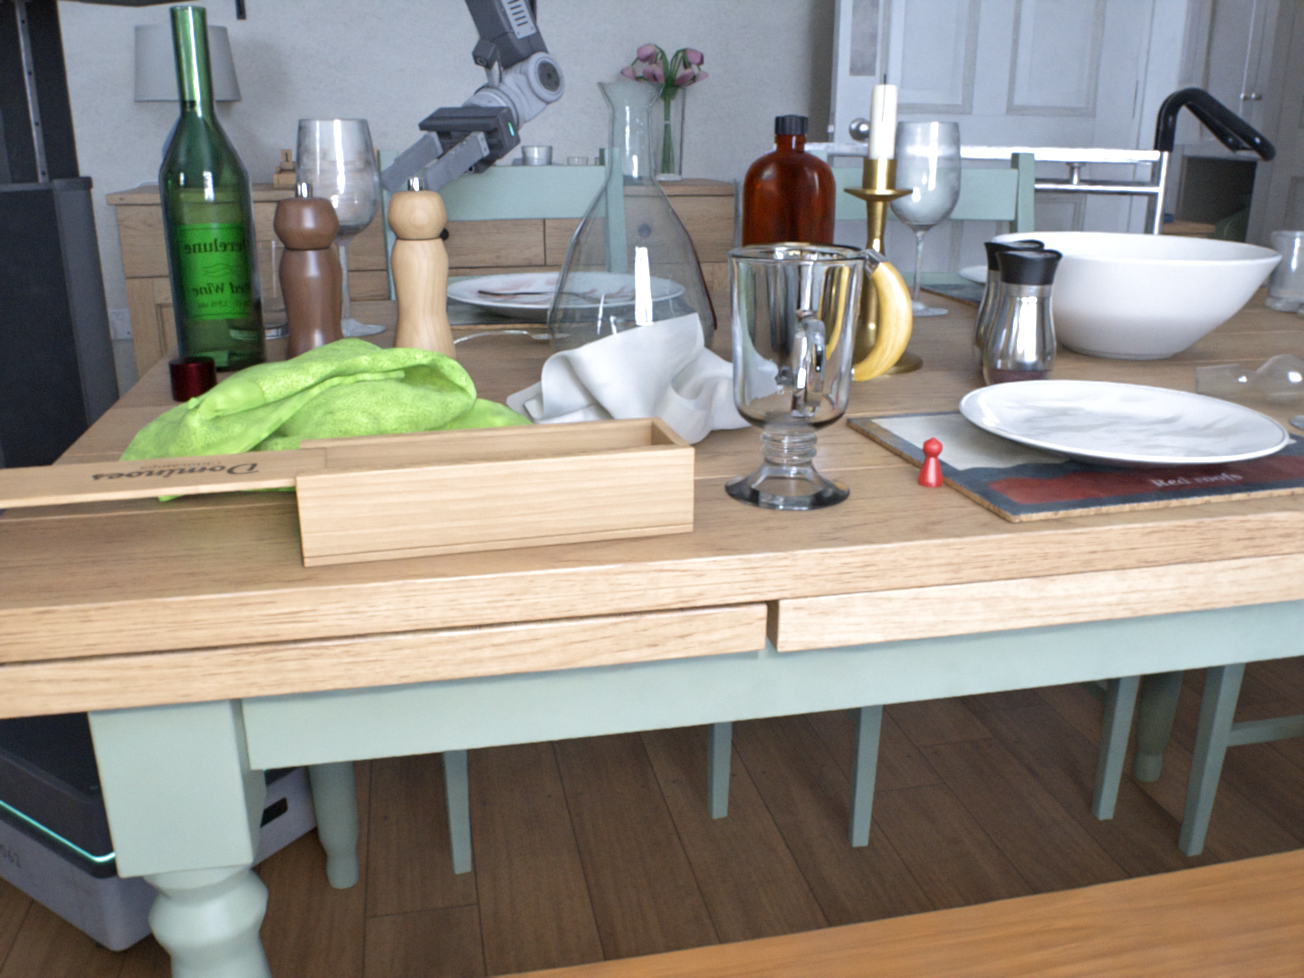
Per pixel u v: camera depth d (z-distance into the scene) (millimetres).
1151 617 717
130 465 546
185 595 501
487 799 1666
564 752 1793
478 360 1004
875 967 701
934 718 1899
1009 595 593
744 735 1846
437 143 1335
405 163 1291
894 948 718
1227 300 957
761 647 570
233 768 588
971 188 1733
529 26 1392
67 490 508
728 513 611
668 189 2774
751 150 3227
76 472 534
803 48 3167
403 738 631
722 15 3092
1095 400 798
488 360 1004
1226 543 614
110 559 542
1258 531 616
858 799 1532
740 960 708
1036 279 847
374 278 2706
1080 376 953
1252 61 5414
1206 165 6011
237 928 629
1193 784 1509
